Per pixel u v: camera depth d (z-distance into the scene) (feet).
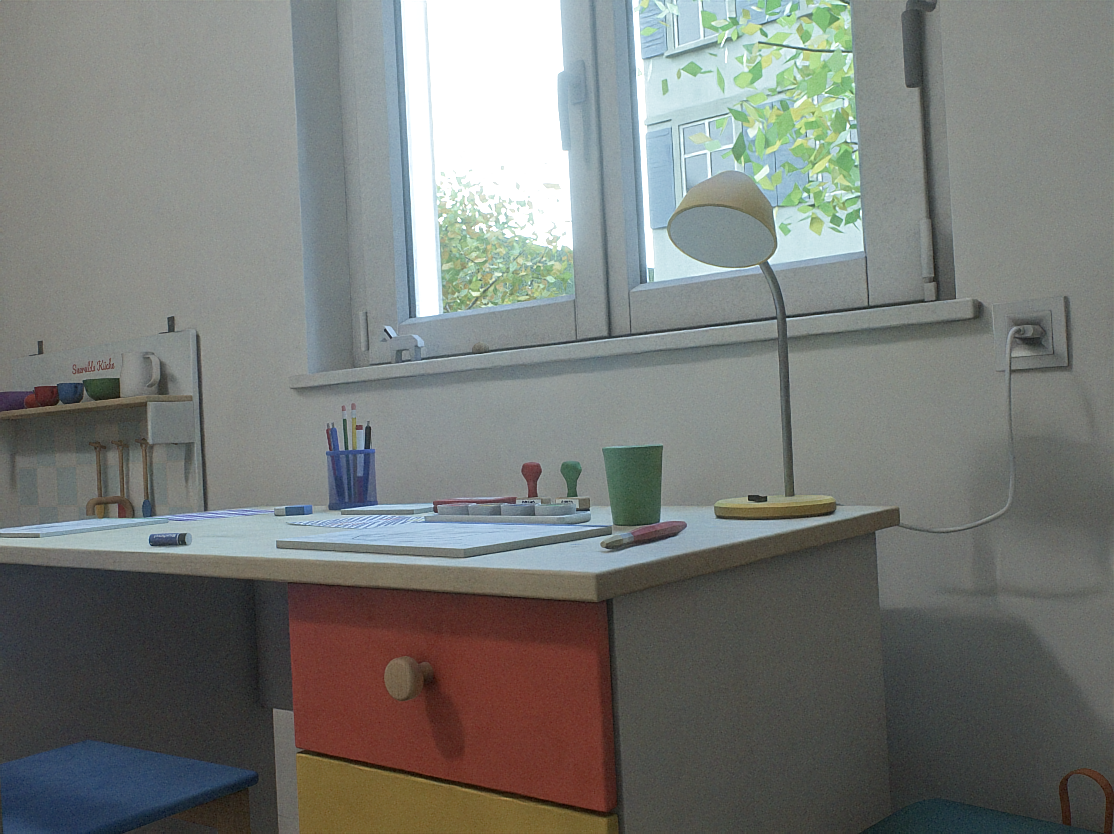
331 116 7.641
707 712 3.306
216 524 5.368
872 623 4.283
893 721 4.937
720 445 5.451
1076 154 4.422
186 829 6.230
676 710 3.175
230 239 7.866
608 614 2.976
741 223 3.932
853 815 4.065
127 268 8.695
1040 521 4.536
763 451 5.306
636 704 3.021
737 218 3.911
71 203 9.197
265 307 7.637
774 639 3.656
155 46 8.393
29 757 4.901
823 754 3.897
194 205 8.126
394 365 6.729
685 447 5.575
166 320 8.379
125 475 8.604
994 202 4.622
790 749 3.706
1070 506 4.464
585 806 2.955
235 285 7.841
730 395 5.411
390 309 7.354
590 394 5.935
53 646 5.688
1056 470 4.494
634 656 3.025
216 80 7.929
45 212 9.464
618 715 2.963
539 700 3.045
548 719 3.027
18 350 9.807
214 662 6.424
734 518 4.129
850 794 4.053
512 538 3.506
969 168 4.682
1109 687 4.389
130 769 4.632
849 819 4.036
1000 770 4.655
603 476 5.893
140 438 8.463
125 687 5.986
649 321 6.092
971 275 4.686
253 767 6.596
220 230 7.937
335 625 3.564
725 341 5.318
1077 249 4.427
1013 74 4.564
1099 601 4.405
